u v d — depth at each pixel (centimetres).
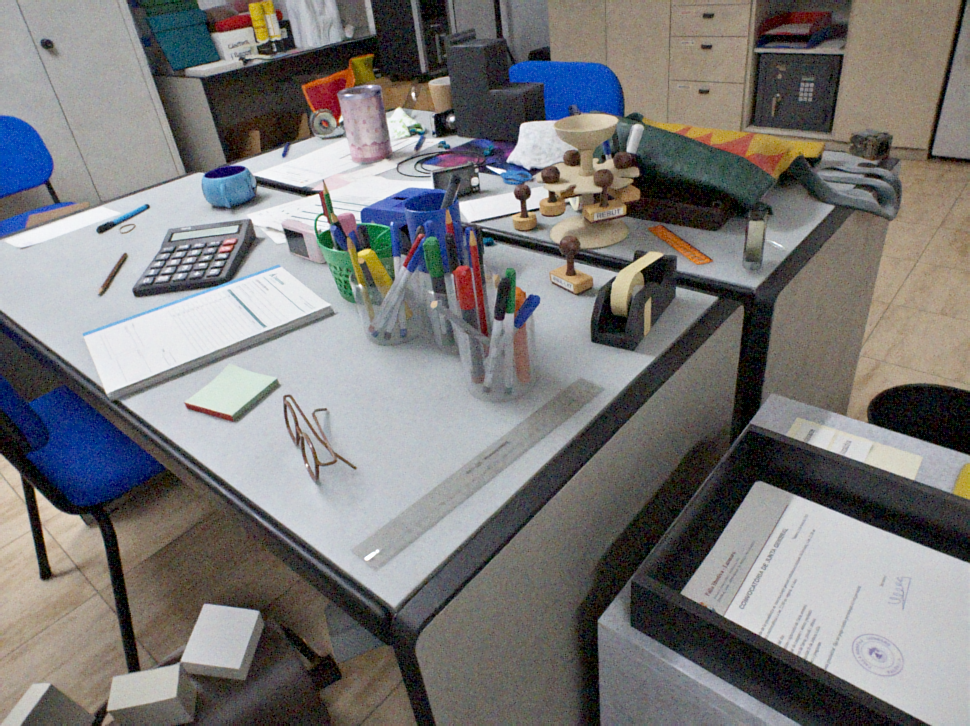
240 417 74.5
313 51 343.7
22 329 101.6
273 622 105.0
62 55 272.6
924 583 60.4
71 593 150.9
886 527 66.4
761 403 94.0
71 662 135.4
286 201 137.7
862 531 66.1
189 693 93.2
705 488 66.0
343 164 156.6
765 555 65.0
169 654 134.8
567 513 62.6
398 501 60.8
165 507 172.1
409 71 343.3
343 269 91.5
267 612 141.2
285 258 112.0
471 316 70.1
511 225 113.9
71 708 89.6
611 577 76.1
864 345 200.7
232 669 95.4
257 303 96.9
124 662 134.2
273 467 66.6
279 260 111.5
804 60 342.4
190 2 318.8
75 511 114.2
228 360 85.4
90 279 113.3
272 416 74.0
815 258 94.4
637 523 77.7
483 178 137.0
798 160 110.1
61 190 286.2
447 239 73.0
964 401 131.9
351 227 94.6
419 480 62.9
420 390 75.3
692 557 65.9
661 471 78.9
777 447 72.0
